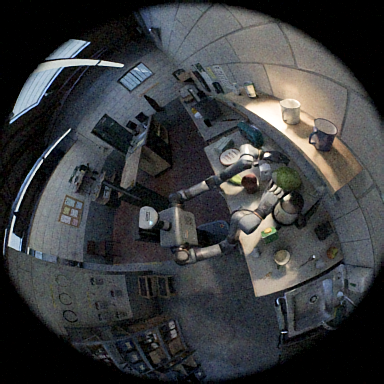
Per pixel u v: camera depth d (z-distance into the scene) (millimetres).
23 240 1439
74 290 663
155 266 1940
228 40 245
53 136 2346
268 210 454
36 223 1210
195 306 1266
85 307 605
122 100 2537
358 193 177
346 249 246
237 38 193
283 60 165
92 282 937
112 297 1028
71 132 2662
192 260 659
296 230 527
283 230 572
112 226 3280
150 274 1866
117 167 4514
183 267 1684
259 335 580
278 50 130
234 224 531
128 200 1871
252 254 574
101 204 3261
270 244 581
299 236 502
